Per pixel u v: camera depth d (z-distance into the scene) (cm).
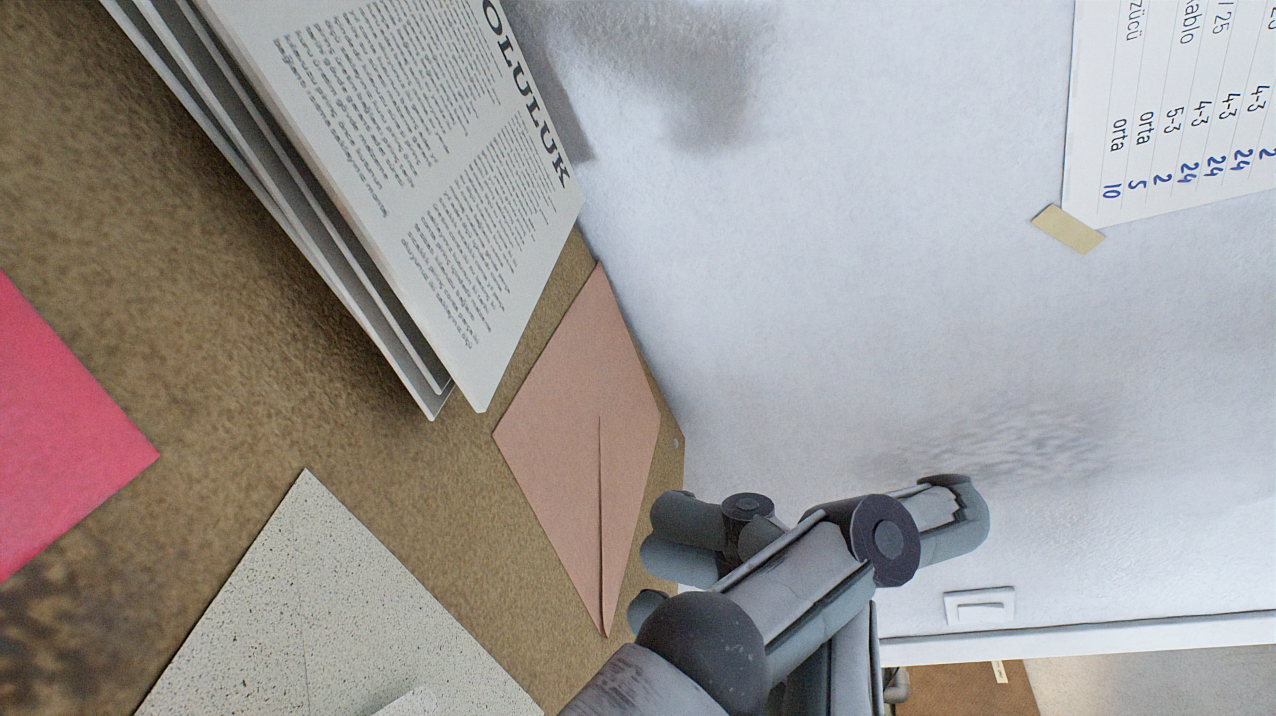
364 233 20.6
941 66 39.4
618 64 40.7
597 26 39.2
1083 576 79.5
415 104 24.7
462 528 27.6
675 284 52.5
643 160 45.1
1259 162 42.0
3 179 14.6
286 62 18.8
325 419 21.8
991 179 44.2
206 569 17.1
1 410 13.5
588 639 36.3
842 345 55.8
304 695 18.9
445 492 27.0
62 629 13.9
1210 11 36.2
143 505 15.9
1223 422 59.1
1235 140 41.1
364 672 21.1
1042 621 88.4
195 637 16.4
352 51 21.7
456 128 27.2
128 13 17.7
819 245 48.9
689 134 43.5
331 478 21.6
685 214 47.9
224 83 18.6
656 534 19.0
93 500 14.8
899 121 41.9
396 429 25.0
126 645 15.0
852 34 38.5
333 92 20.4
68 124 16.1
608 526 41.2
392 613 22.7
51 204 15.4
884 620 91.5
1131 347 53.7
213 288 18.9
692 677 9.3
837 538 11.5
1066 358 55.0
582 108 42.8
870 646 12.8
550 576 33.8
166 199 18.1
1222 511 68.4
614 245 50.2
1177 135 41.1
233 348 19.1
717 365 58.5
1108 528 72.0
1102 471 65.2
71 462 14.6
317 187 20.7
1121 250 47.4
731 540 16.7
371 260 22.4
